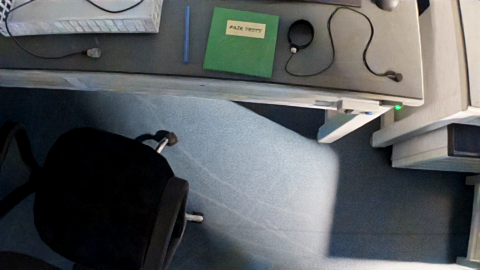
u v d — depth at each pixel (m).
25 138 1.024
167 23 0.841
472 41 0.849
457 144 1.058
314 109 1.686
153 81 0.852
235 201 1.619
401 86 0.824
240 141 1.659
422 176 1.644
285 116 1.679
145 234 1.121
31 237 1.575
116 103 1.679
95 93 1.685
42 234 1.115
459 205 1.623
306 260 1.581
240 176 1.636
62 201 1.134
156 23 0.835
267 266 1.576
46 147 1.643
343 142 1.664
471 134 1.063
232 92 0.973
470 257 1.450
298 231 1.601
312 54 0.833
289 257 1.583
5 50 0.829
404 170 1.647
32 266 0.974
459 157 1.113
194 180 1.630
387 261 1.581
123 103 1.679
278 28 0.842
